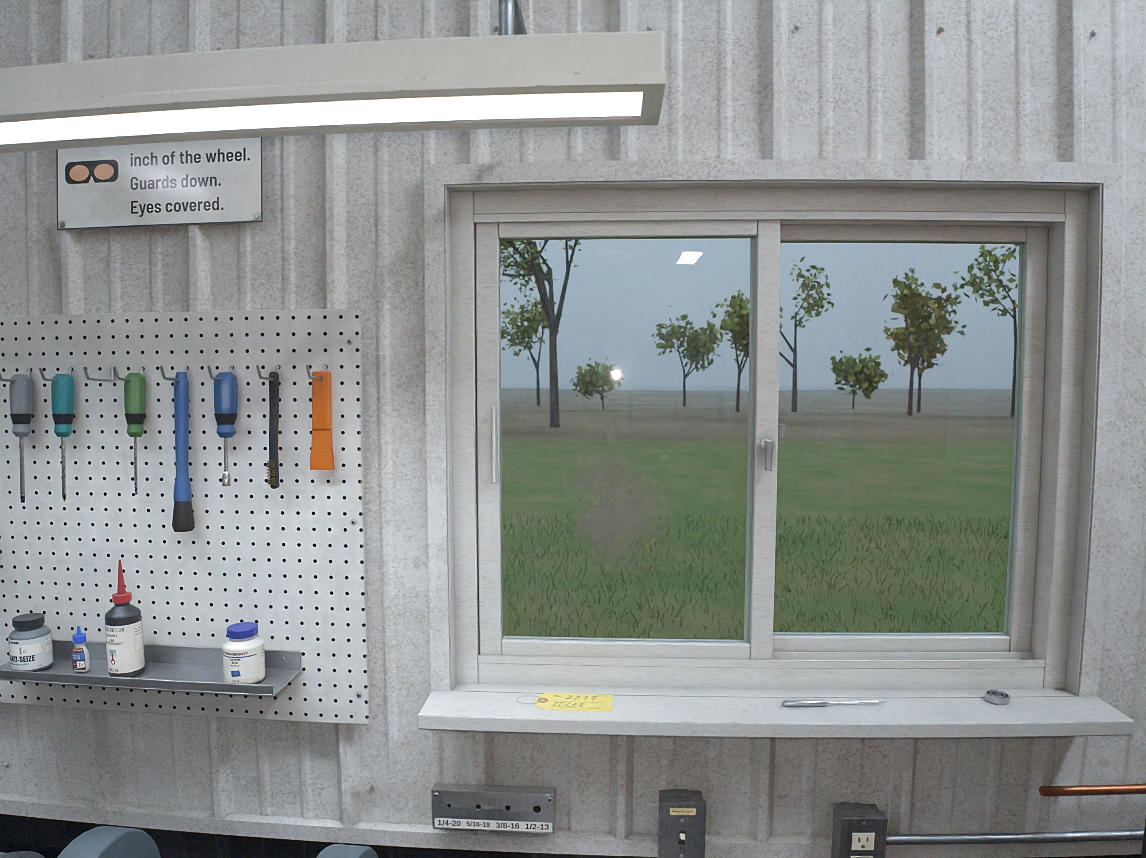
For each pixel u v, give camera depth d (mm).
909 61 1071
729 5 1080
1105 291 1056
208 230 1150
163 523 1149
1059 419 1105
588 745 1172
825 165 1068
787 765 1155
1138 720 1113
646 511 1167
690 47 1089
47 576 1168
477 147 1099
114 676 1092
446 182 1103
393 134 1124
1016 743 1131
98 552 1159
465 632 1182
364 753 1196
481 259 1145
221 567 1148
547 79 663
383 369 1147
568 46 661
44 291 1176
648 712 1080
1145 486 1092
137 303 1167
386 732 1190
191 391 1131
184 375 1110
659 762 1167
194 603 1155
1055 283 1111
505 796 1143
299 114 736
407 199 1130
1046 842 1102
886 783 1147
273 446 1098
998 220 1089
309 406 1121
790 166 1072
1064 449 1106
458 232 1140
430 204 1107
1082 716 1030
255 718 1162
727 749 1159
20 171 1165
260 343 1119
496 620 1183
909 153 1080
